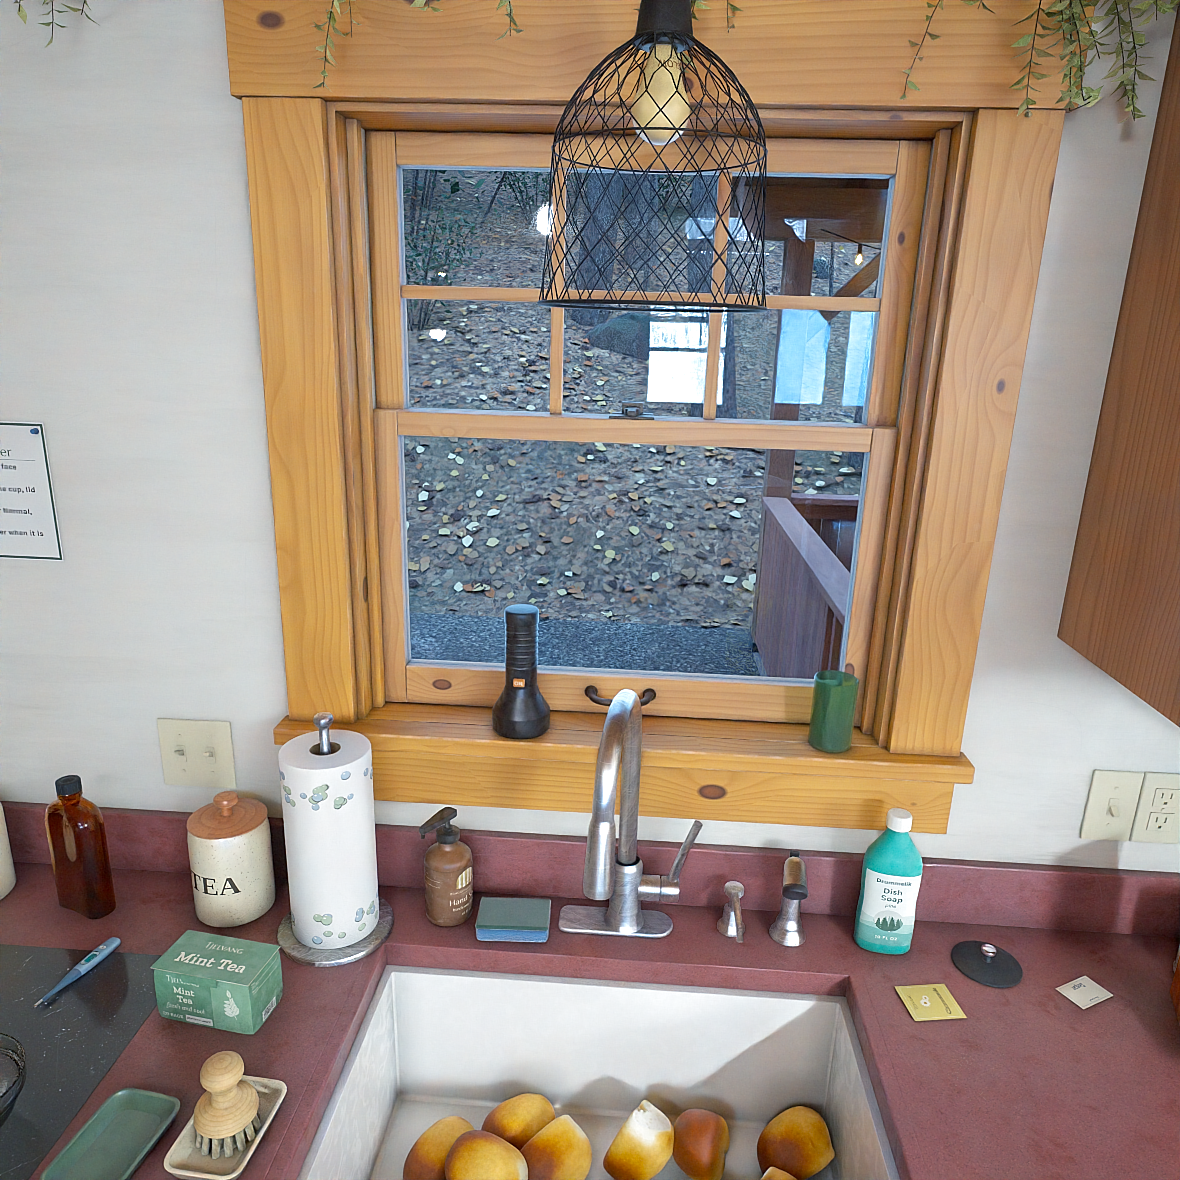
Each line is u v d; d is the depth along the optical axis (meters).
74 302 1.166
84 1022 1.086
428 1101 1.296
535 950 1.238
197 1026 1.086
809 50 1.007
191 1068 1.025
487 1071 1.281
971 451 1.125
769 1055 1.241
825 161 1.149
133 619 1.291
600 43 1.018
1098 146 1.037
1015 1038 1.106
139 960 1.194
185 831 1.365
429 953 1.243
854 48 1.003
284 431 1.175
